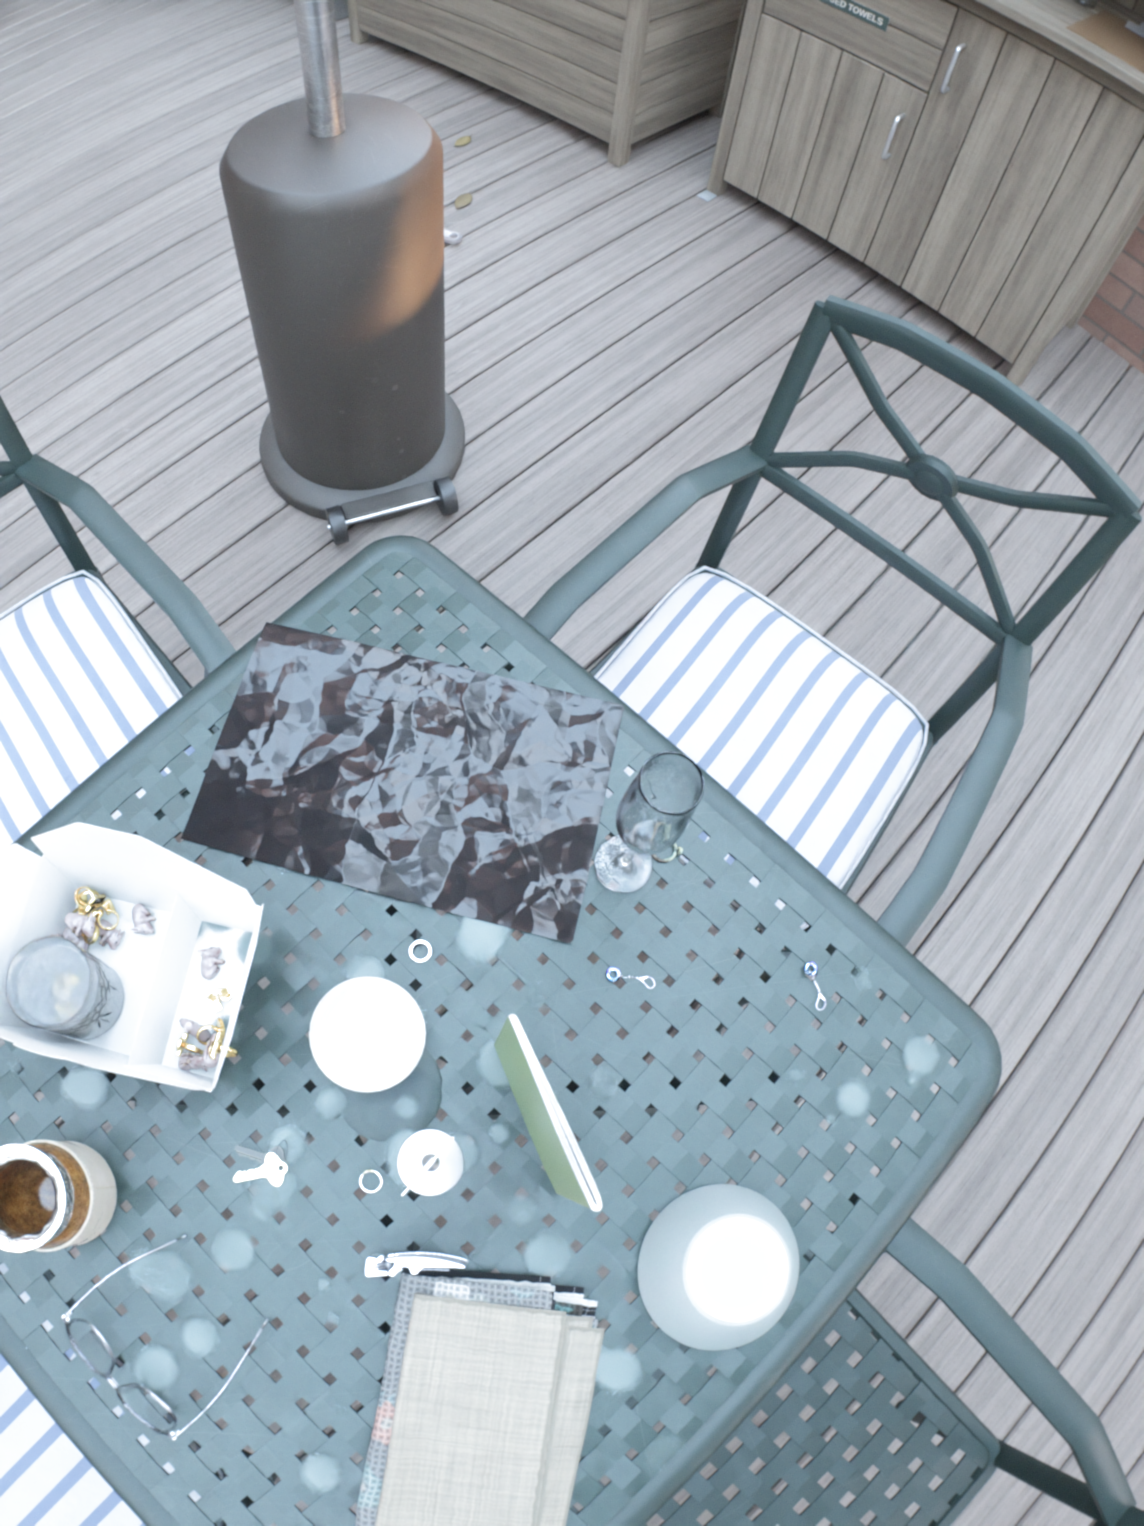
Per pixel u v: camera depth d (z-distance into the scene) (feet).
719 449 6.688
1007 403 3.019
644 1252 2.402
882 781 3.915
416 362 5.462
